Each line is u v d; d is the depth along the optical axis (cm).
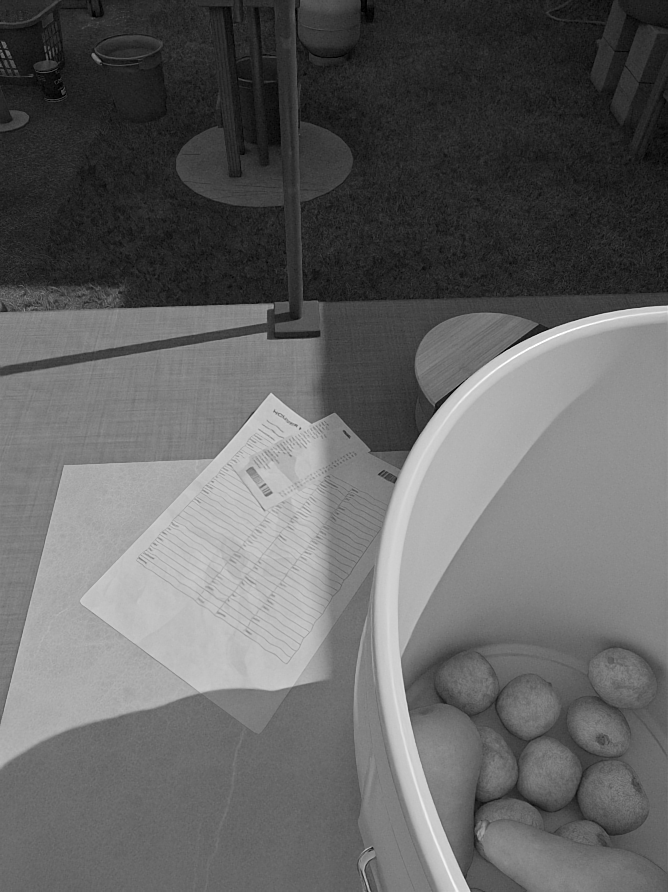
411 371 75.6
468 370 62.7
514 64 311.6
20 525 61.4
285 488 64.5
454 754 40.5
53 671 52.6
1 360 75.7
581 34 337.3
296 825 45.9
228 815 46.2
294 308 77.9
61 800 46.6
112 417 70.3
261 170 240.6
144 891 43.2
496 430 27.8
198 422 70.1
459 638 50.7
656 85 234.0
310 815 46.3
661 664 46.9
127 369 75.1
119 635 54.6
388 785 18.2
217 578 58.1
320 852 44.9
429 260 207.6
